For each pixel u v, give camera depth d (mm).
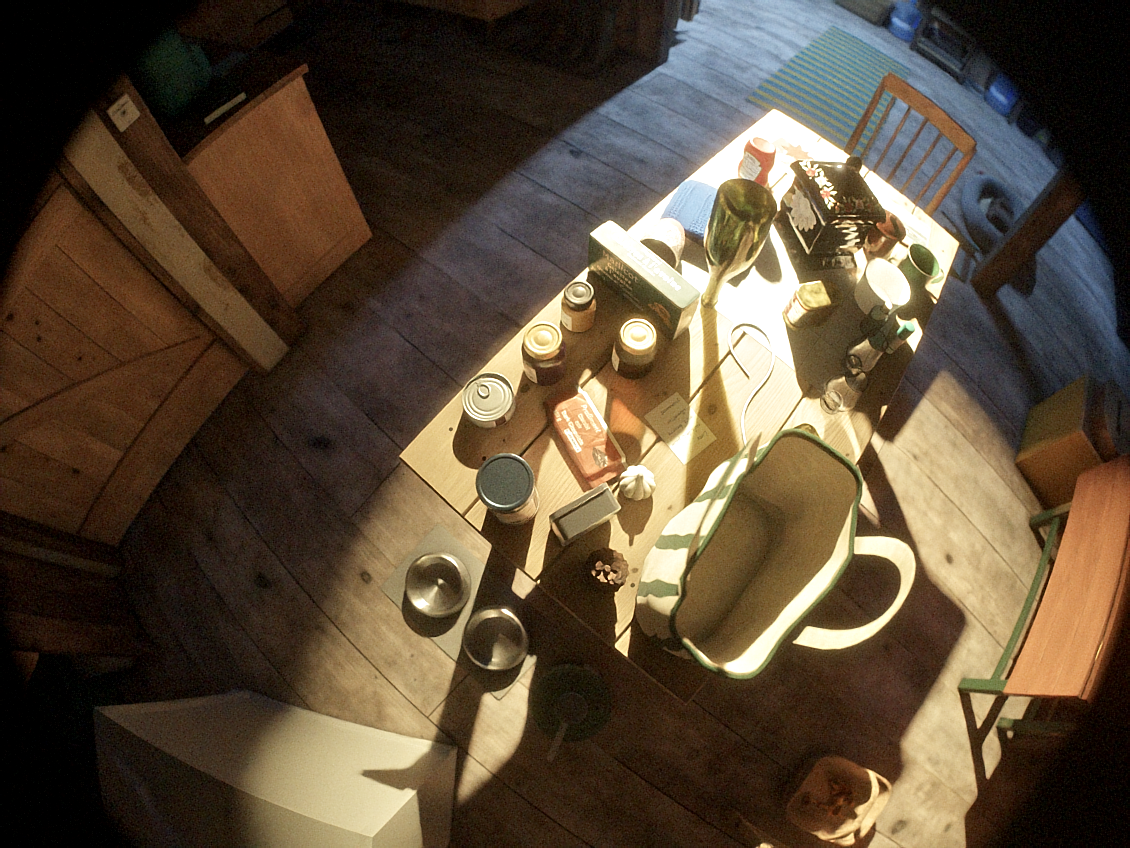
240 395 1780
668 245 891
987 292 1847
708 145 2100
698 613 792
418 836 991
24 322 797
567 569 824
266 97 1101
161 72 887
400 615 1554
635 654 784
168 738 833
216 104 1041
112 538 1555
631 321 833
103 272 982
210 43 1283
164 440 1591
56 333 929
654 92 2226
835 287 872
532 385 912
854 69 2411
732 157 1077
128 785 691
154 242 1028
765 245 996
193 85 1024
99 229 886
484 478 735
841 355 923
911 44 2594
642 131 2125
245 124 1124
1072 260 2013
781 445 635
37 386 942
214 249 1235
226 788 716
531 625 1540
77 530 1349
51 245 752
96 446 1287
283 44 2633
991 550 1550
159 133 813
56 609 1065
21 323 788
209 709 1163
